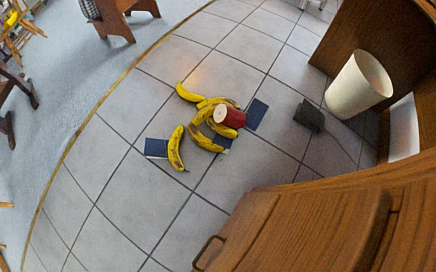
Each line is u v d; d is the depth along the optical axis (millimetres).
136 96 693
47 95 720
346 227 69
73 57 827
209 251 381
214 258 292
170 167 586
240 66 751
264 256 136
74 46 875
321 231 89
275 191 293
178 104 676
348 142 618
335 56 629
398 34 311
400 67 395
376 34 394
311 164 587
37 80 782
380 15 321
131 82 722
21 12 574
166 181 567
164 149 590
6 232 366
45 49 928
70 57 831
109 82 727
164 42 819
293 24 910
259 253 150
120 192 547
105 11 618
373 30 392
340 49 580
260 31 860
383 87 460
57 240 439
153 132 633
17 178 519
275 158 598
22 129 635
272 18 922
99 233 481
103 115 661
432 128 243
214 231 507
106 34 809
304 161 592
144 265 450
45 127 640
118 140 620
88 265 420
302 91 707
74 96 705
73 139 612
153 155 567
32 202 485
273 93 699
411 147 376
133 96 693
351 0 367
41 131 631
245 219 292
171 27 870
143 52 794
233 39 823
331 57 649
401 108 504
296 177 571
